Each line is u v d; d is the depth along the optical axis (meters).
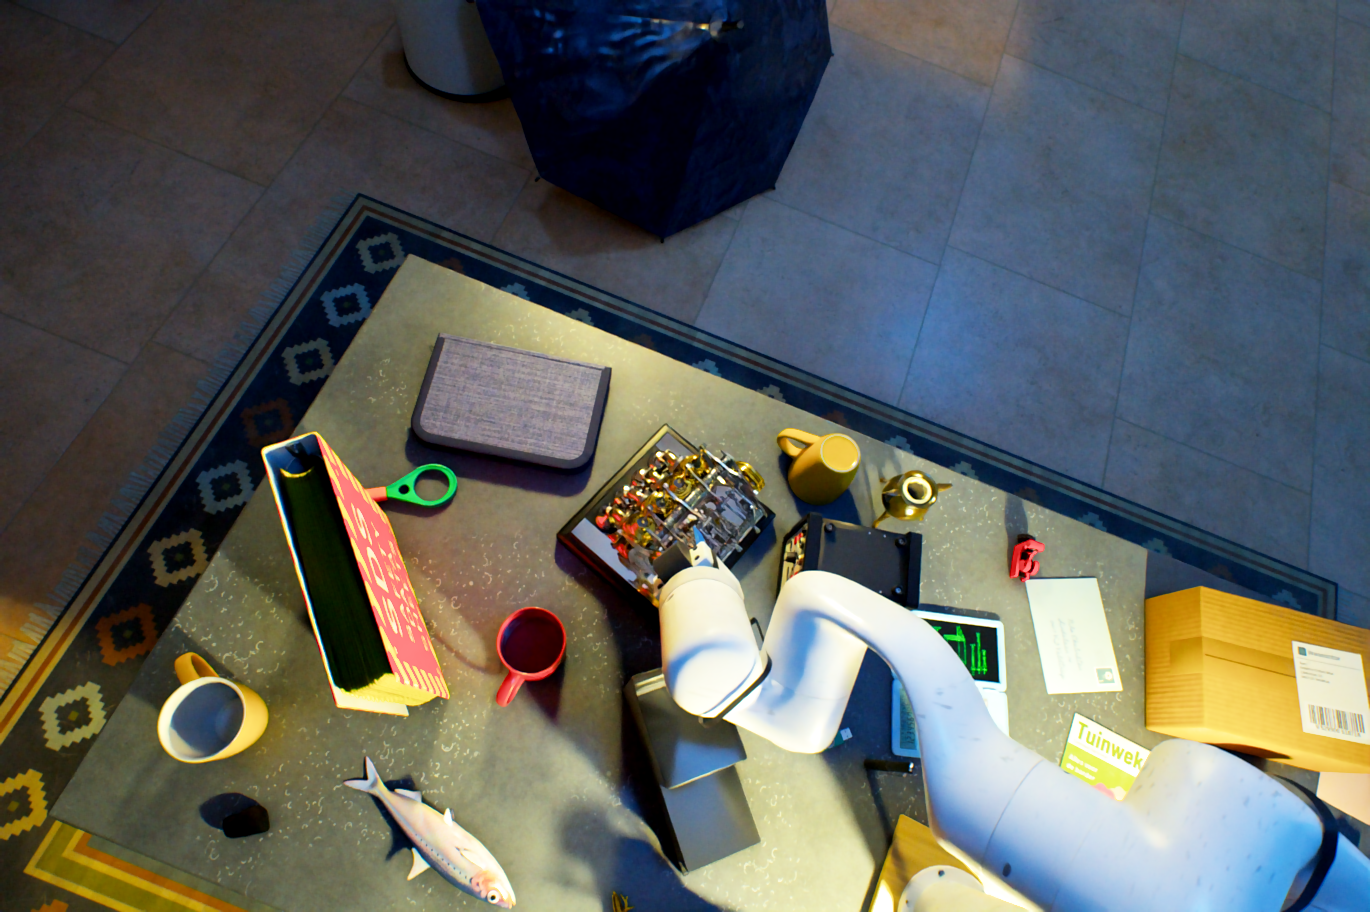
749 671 0.557
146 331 1.878
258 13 2.268
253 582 0.973
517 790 0.930
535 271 2.080
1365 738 0.984
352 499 0.789
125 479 1.748
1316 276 2.472
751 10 1.847
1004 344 2.212
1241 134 2.661
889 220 2.315
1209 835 0.412
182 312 1.908
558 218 2.157
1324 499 2.172
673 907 0.908
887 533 0.974
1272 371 2.310
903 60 2.564
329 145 2.139
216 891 1.493
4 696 1.562
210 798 0.884
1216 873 0.401
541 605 1.011
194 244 1.978
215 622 0.950
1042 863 0.434
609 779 0.948
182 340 1.883
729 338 2.095
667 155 1.965
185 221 1.997
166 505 1.735
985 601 1.097
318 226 2.044
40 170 1.993
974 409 2.121
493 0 1.692
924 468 1.159
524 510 1.053
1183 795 0.431
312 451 0.769
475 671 0.971
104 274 1.916
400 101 2.225
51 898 1.455
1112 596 1.127
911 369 2.139
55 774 1.525
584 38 1.749
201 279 1.946
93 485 1.734
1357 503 2.183
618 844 0.924
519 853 0.907
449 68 2.152
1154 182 2.523
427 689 0.808
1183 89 2.702
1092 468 2.105
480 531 1.035
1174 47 2.775
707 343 2.073
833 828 0.963
